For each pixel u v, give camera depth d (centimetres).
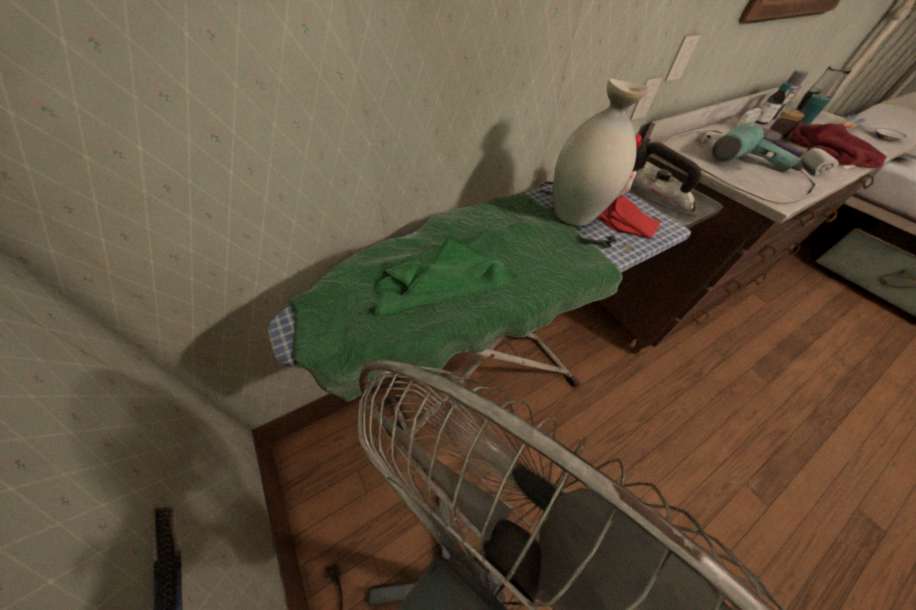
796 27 122.3
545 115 88.3
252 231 68.6
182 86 48.6
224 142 55.8
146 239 59.5
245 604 71.1
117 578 46.0
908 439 140.3
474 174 89.5
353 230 81.4
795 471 130.1
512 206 87.1
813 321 181.0
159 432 68.0
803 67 146.9
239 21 47.1
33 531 38.6
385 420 31.8
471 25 63.5
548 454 14.2
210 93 50.7
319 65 55.4
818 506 122.5
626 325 157.1
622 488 13.2
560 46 76.5
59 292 58.1
